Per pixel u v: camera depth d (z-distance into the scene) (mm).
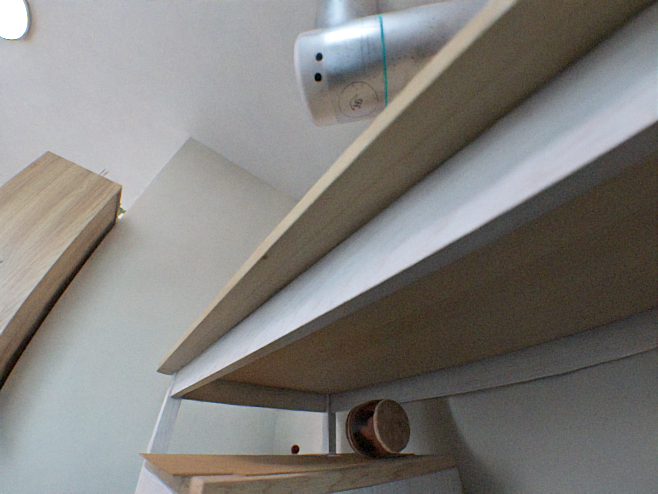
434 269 139
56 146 1715
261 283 258
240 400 654
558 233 199
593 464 361
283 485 243
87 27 1161
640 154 79
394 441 435
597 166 85
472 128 131
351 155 151
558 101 101
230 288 269
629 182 155
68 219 801
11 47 1147
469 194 123
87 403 759
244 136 1751
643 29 76
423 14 198
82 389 768
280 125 1694
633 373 369
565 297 296
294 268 237
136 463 767
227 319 332
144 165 1904
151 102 1530
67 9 1072
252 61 1380
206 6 1158
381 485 318
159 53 1314
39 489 574
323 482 271
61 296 847
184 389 461
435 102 121
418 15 198
